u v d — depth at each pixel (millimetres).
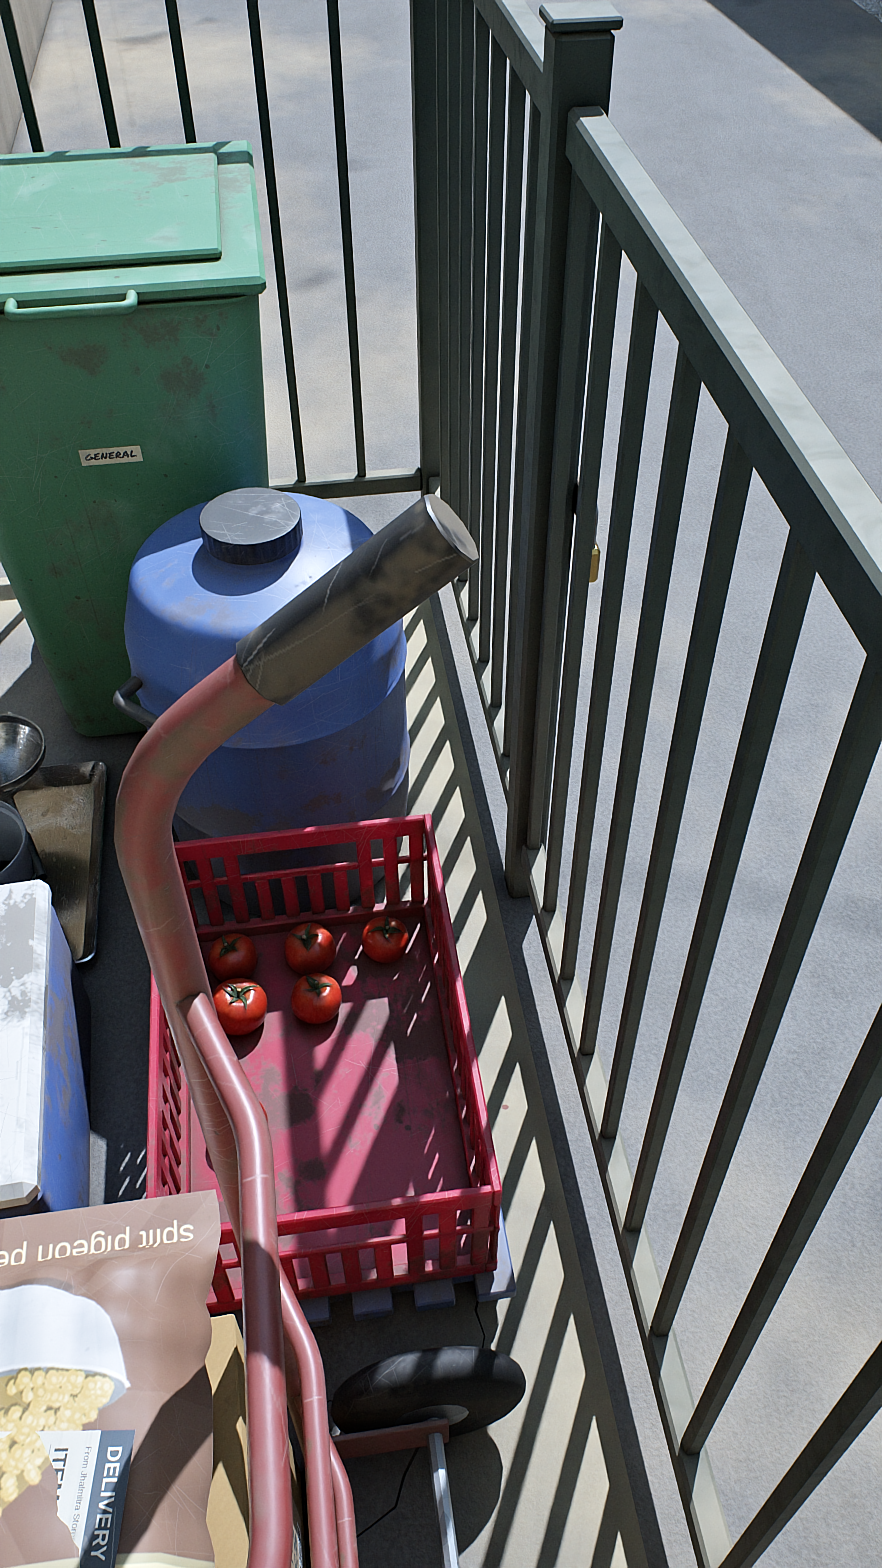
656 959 1707
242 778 1532
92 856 1842
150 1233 889
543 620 1381
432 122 1870
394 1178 1367
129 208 1560
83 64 4557
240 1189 529
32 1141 1250
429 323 2102
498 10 1226
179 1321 820
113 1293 807
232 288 1447
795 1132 1523
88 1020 1622
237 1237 803
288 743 1488
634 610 2253
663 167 3790
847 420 2721
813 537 616
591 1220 1446
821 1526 1224
